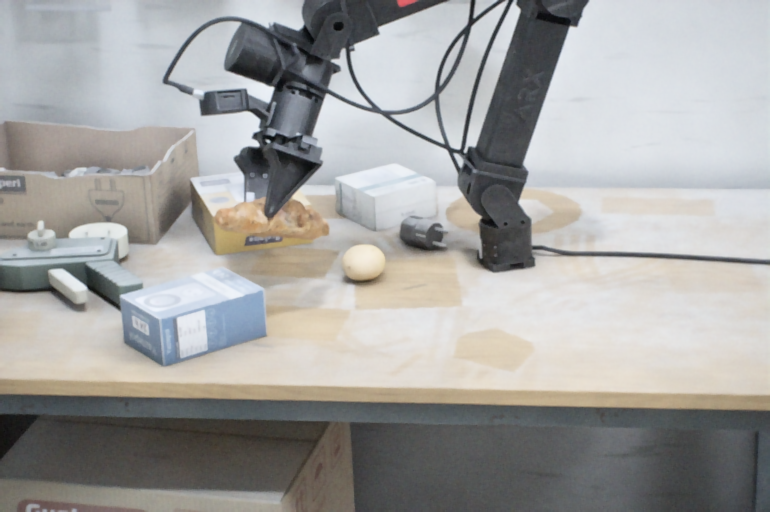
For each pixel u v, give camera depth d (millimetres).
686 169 2589
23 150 2642
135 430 2440
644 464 2782
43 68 2628
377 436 2811
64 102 2646
